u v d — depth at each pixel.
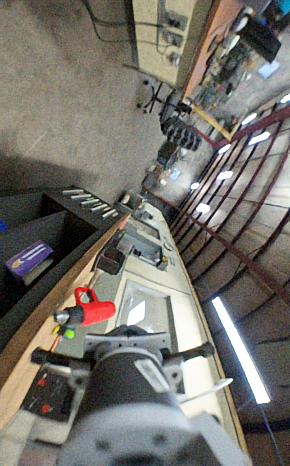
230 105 5.165
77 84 0.326
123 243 0.704
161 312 1.877
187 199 10.098
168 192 10.691
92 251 0.425
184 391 0.299
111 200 3.030
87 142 0.854
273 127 2.834
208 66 0.314
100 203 1.053
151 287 1.320
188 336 0.834
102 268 0.507
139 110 1.181
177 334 0.816
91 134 0.822
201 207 6.307
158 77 0.463
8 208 0.332
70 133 0.602
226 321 0.807
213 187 6.955
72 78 0.268
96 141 0.965
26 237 0.337
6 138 0.215
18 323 0.095
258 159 3.685
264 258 2.172
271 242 2.173
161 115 1.080
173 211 11.435
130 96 0.807
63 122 0.477
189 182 10.255
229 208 4.689
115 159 1.702
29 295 0.160
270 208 2.569
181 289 1.601
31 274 0.353
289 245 1.599
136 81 0.660
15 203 0.369
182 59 0.263
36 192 0.501
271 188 2.724
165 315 1.723
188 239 6.861
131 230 2.584
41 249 0.410
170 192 10.687
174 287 1.563
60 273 0.278
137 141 2.004
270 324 1.111
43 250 0.415
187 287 1.737
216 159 8.370
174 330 0.875
